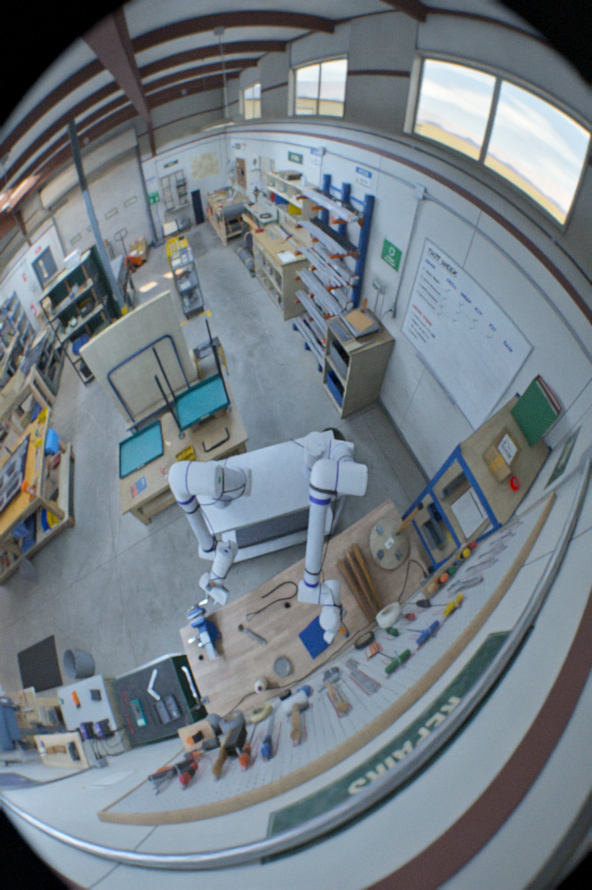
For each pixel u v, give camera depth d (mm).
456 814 134
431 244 1723
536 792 78
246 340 3889
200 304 4114
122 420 3218
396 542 1796
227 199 4808
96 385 3508
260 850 180
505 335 1447
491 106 596
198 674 1389
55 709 1422
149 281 4878
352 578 1716
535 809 62
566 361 1031
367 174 1920
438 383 2278
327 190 2500
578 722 95
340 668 1085
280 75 1857
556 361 1111
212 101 3573
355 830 196
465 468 1242
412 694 458
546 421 1135
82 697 1105
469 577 879
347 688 767
